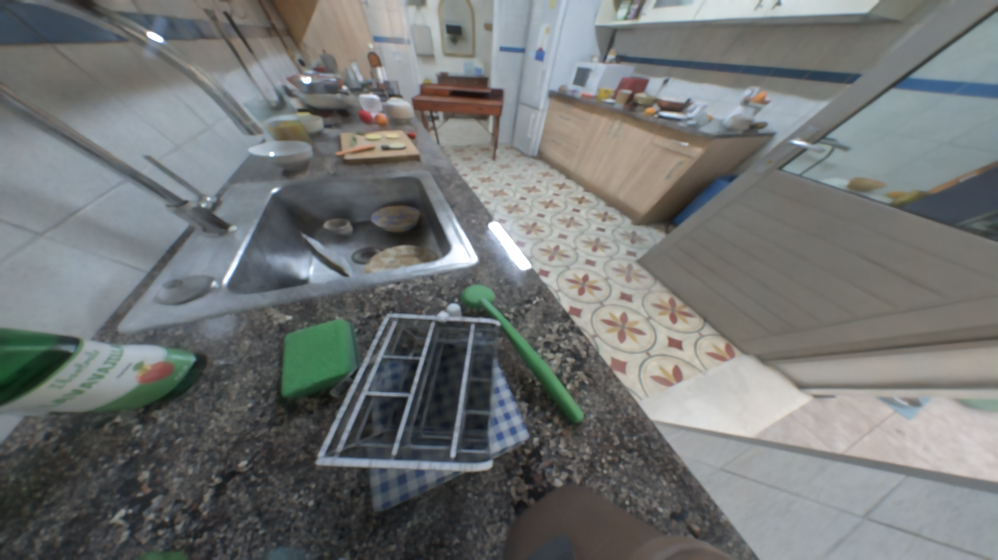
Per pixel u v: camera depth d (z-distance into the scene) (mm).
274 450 217
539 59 2300
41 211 283
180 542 175
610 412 256
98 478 197
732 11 1268
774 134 1470
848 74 1186
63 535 175
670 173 1585
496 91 2745
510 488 207
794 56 1316
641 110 1757
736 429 936
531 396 263
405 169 703
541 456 225
